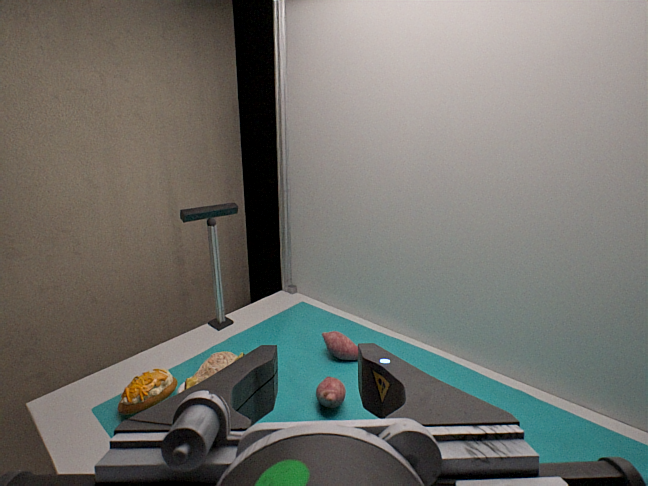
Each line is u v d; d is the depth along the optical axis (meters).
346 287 1.169
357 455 0.071
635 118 0.617
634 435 0.703
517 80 0.721
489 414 0.112
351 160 1.039
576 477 0.094
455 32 0.776
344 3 0.937
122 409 0.722
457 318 0.931
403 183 0.945
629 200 0.648
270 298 1.290
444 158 0.857
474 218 0.843
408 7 0.830
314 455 0.070
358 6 0.912
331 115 1.049
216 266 1.042
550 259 0.756
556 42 0.665
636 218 0.647
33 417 0.737
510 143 0.756
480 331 0.898
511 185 0.773
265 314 1.175
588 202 0.689
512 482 0.092
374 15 0.890
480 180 0.814
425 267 0.959
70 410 0.757
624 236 0.664
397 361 0.158
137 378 0.755
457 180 0.849
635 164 0.631
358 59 0.948
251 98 1.509
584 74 0.649
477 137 0.797
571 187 0.702
